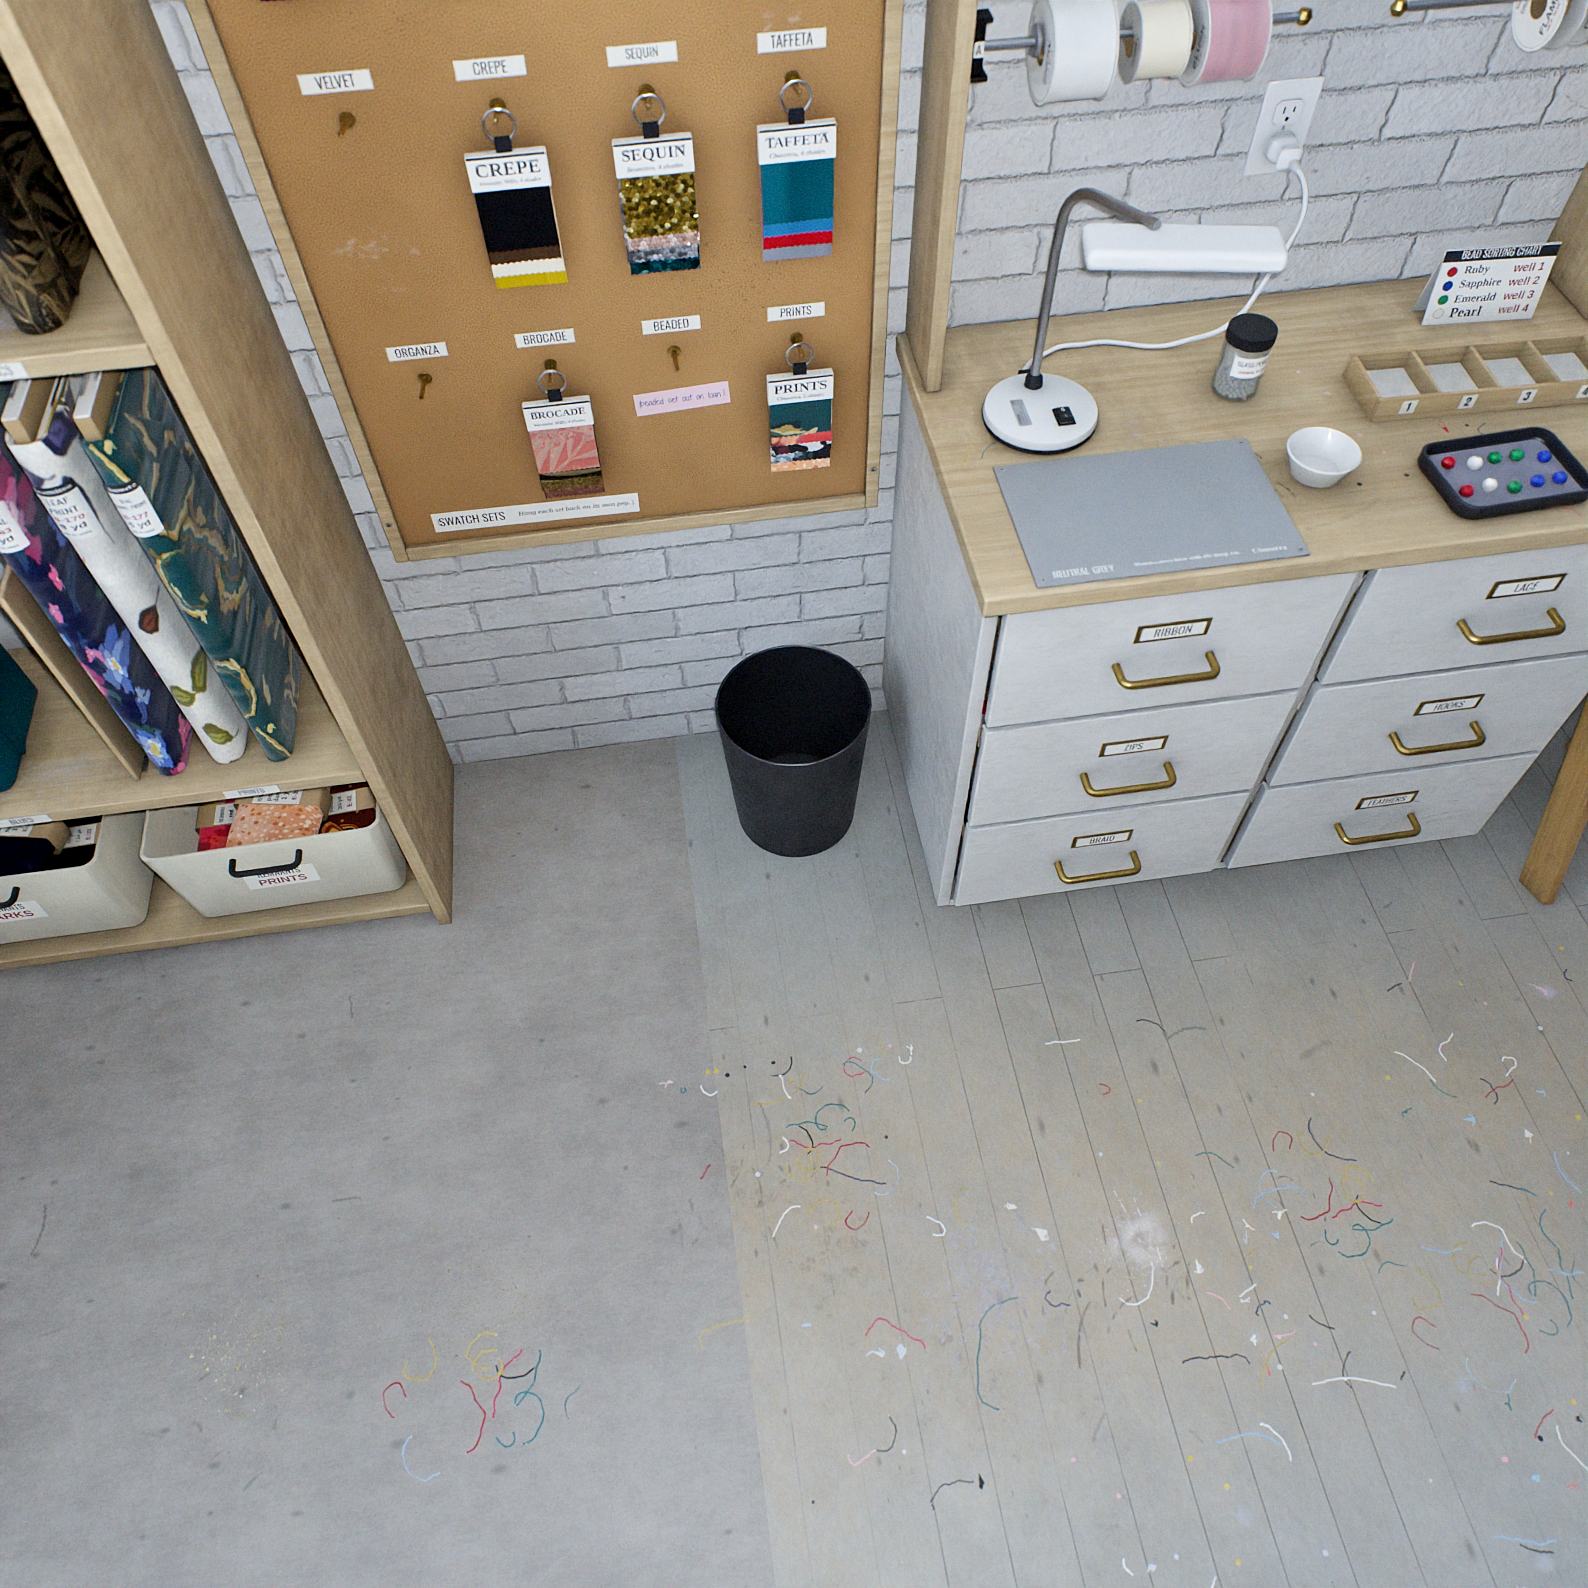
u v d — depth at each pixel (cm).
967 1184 182.8
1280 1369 167.4
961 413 158.1
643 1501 160.1
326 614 159.3
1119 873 189.5
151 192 118.8
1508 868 212.1
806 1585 154.3
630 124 139.6
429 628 201.1
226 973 206.0
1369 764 181.4
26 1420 167.3
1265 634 153.4
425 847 197.9
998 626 154.2
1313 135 154.7
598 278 154.0
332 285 149.8
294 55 129.1
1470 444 150.8
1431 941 204.3
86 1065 197.0
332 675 158.5
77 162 104.5
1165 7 131.9
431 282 151.3
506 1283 176.2
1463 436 153.4
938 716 179.7
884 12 133.7
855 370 170.3
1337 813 191.6
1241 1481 159.8
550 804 224.4
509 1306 174.3
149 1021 201.2
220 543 158.7
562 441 168.9
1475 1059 192.3
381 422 166.2
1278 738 175.7
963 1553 155.9
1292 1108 188.4
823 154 142.0
